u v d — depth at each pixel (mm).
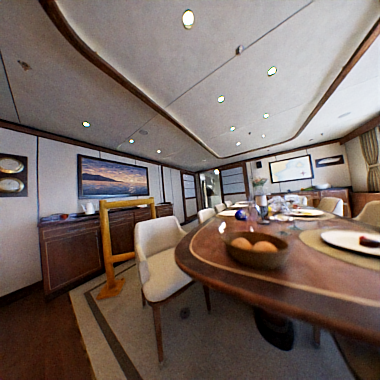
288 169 2997
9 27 505
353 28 640
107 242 1126
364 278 232
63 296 1043
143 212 2013
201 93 1092
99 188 1779
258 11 567
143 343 647
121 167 2139
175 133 1783
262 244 357
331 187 2471
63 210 1393
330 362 477
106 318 816
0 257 956
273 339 600
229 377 481
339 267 277
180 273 698
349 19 600
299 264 315
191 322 756
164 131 1693
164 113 1237
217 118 1507
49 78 770
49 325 765
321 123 1777
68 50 639
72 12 500
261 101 1248
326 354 506
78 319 811
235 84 1018
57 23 493
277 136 2165
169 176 3402
